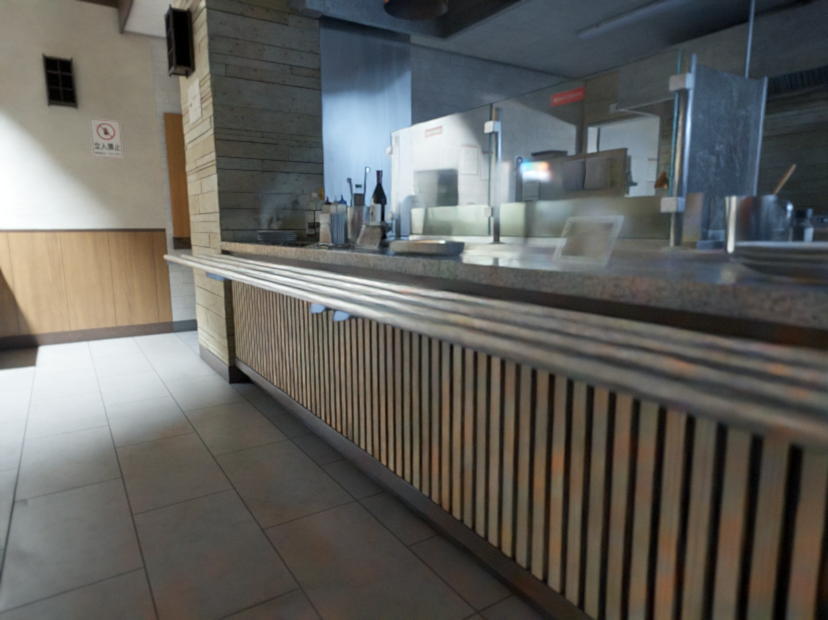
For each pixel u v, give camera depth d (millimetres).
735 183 3327
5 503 1710
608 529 956
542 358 591
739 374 501
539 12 4545
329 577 1337
